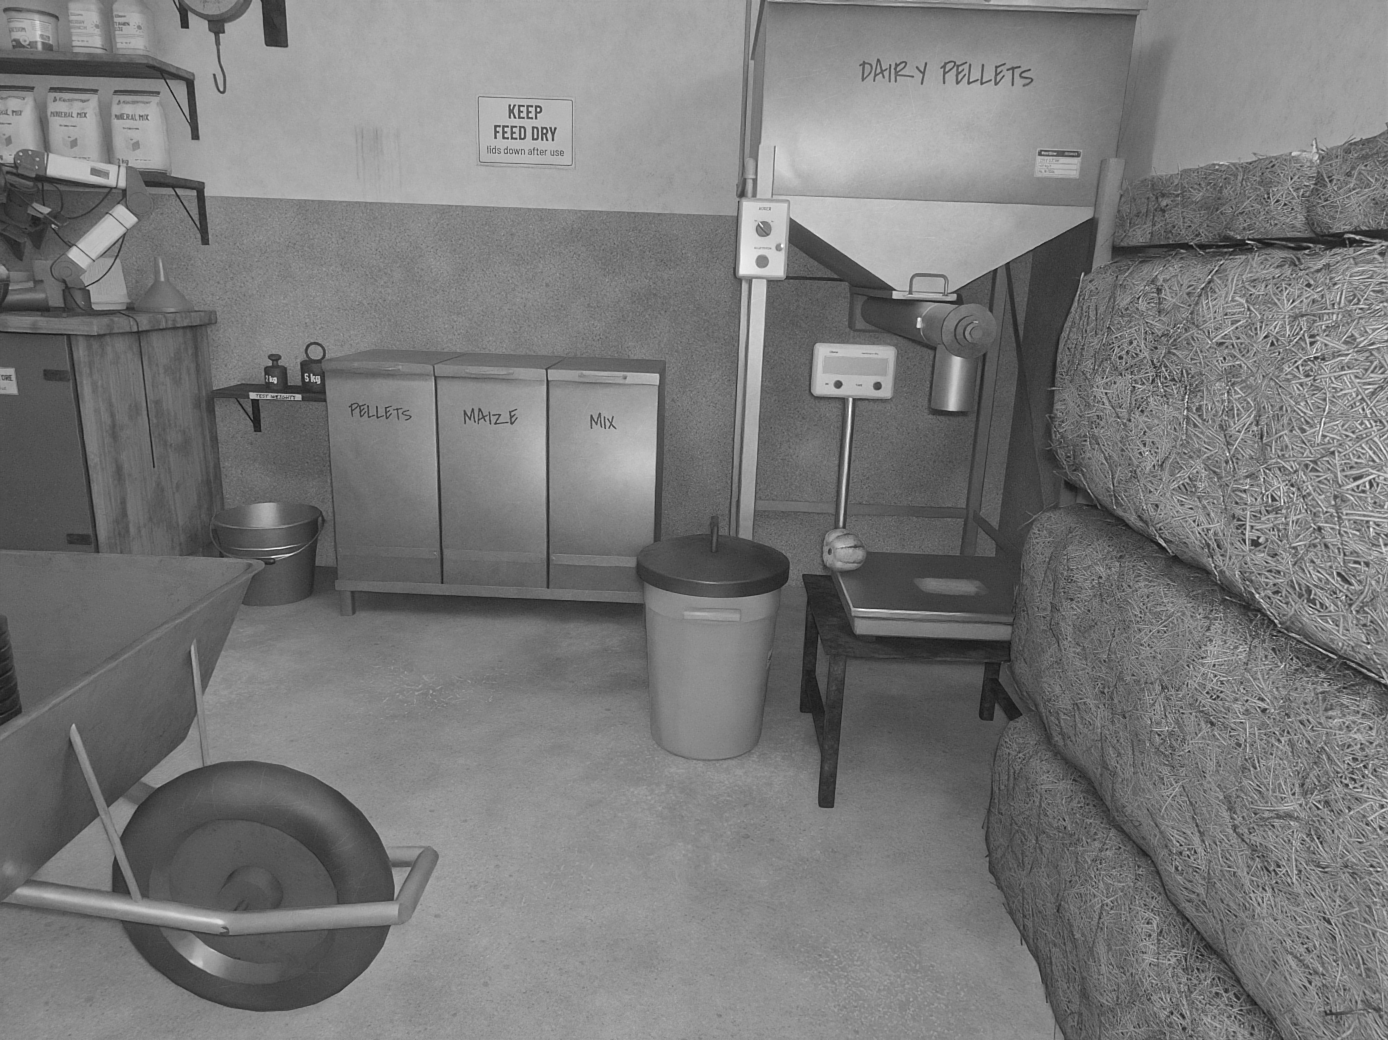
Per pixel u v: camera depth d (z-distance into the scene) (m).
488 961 1.421
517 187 2.888
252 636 2.603
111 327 2.478
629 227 2.912
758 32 2.386
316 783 1.234
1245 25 1.775
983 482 2.999
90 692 1.080
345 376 2.578
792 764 2.030
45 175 2.404
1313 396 0.776
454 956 1.429
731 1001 1.362
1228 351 0.917
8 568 1.468
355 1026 1.291
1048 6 1.994
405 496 2.664
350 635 2.636
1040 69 2.044
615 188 2.883
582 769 1.977
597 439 2.609
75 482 2.539
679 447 3.089
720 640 1.933
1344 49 1.490
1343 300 0.754
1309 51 1.578
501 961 1.422
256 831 1.242
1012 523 2.993
